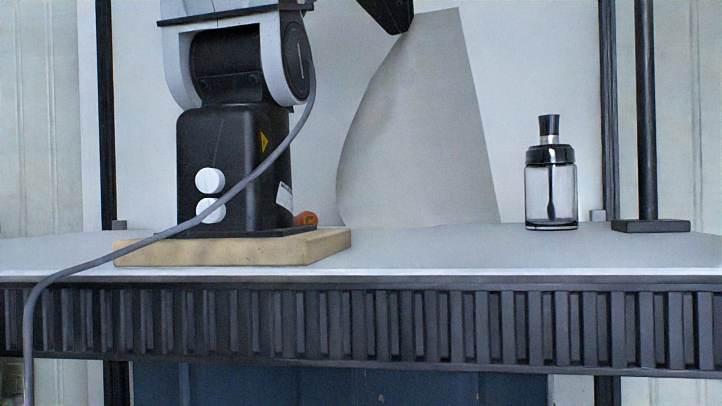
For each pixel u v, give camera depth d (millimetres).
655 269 285
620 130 1008
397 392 1097
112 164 1001
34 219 1230
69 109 1212
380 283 281
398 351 283
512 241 490
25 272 355
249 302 296
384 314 281
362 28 920
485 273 301
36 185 1228
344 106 927
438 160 759
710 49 980
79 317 314
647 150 572
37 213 1229
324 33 932
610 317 261
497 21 879
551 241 479
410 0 676
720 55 977
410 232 676
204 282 299
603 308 264
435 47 697
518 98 874
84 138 1186
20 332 322
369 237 600
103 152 993
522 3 871
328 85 932
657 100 997
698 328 254
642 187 576
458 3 890
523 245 445
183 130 361
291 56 380
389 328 282
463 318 274
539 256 358
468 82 688
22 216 1236
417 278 292
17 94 1235
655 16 996
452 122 726
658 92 996
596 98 852
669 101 993
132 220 1003
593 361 262
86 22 1182
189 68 389
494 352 274
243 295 295
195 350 301
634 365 263
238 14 367
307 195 941
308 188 940
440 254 389
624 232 568
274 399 1143
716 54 979
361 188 767
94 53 1179
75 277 336
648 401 1005
